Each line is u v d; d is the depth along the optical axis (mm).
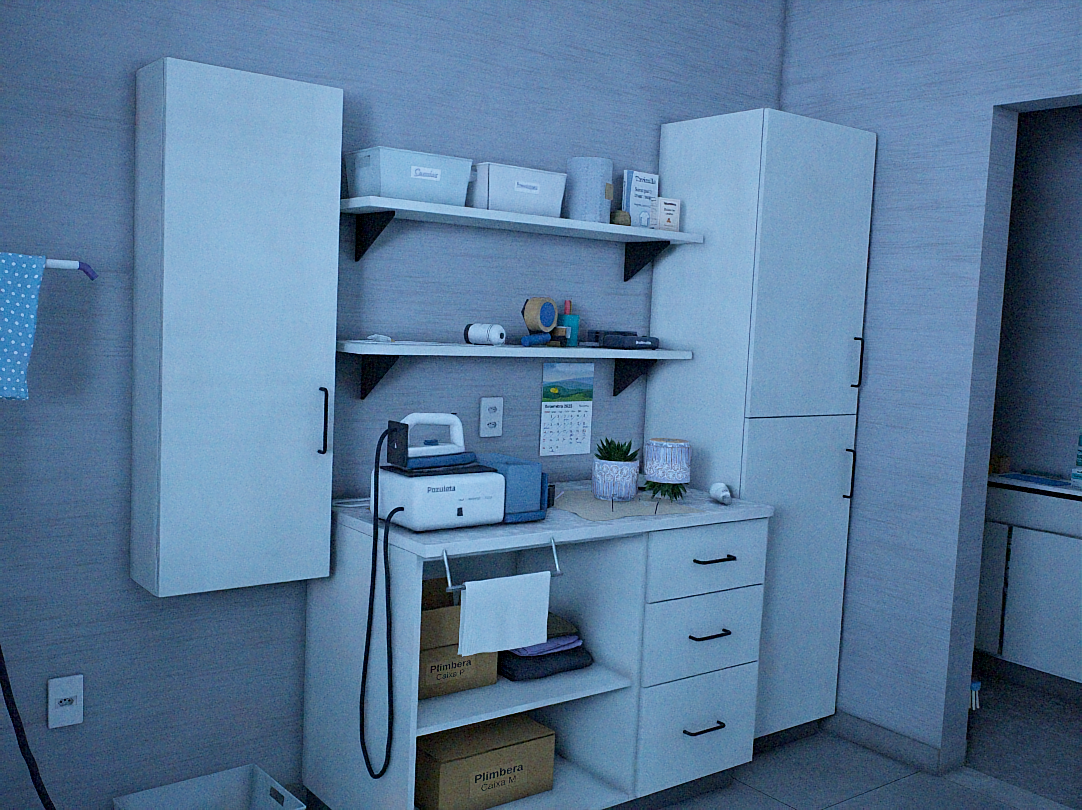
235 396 2546
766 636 3456
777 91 3922
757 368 3301
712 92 3720
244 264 2527
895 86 3549
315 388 2671
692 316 3483
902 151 3532
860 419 3681
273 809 2751
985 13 3292
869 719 3673
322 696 2885
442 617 2723
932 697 3478
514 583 2550
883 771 3481
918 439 3503
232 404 2543
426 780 2806
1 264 2093
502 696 2781
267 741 2926
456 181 2850
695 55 3653
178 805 2727
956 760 3526
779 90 3928
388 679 2561
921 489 3497
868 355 3651
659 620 2961
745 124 3289
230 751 2863
